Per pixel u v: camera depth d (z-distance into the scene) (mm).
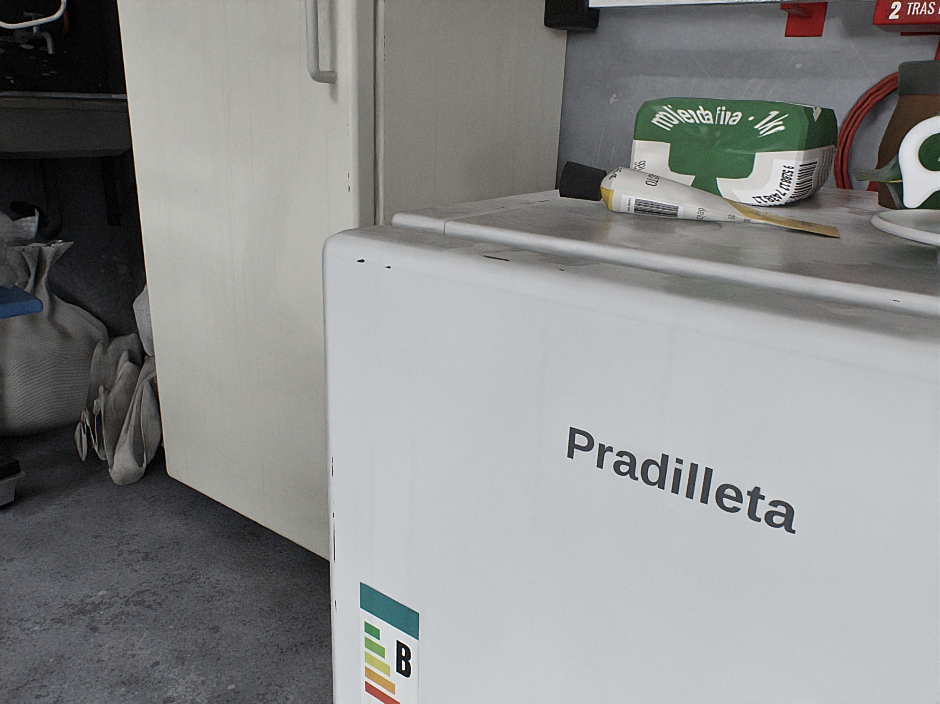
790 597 277
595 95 1477
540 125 1434
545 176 1492
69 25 2275
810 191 559
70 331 1946
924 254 361
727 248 355
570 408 314
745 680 296
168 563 1410
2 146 1893
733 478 279
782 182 502
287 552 1459
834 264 328
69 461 1775
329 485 429
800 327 255
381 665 436
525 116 1385
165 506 1601
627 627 324
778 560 276
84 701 1087
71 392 1952
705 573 295
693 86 1361
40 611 1268
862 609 262
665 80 1389
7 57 2185
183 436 1513
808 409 256
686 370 279
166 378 1497
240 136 1184
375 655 437
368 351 379
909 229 306
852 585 262
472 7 1190
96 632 1225
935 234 295
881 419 243
